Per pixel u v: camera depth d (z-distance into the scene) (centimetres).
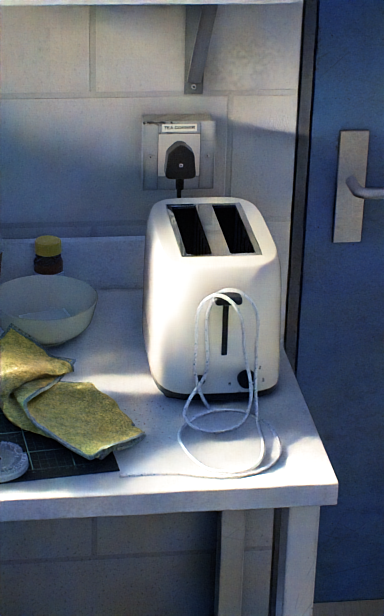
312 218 221.4
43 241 209.6
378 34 210.6
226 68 209.7
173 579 245.7
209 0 184.6
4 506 167.3
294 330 228.9
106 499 168.7
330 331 229.9
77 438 175.6
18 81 206.5
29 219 215.4
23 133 209.8
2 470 168.8
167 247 186.6
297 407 188.1
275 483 171.4
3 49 204.3
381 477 242.7
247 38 208.2
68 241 215.7
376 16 209.5
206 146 209.5
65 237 217.3
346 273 226.0
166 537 242.0
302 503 172.4
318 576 249.5
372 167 219.2
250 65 210.0
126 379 193.8
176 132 208.0
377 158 218.7
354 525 246.0
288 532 178.8
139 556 242.9
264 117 213.5
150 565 243.9
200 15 193.0
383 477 242.8
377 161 218.9
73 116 209.7
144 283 199.8
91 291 205.2
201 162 210.4
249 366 186.6
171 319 184.0
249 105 212.5
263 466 174.7
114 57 206.9
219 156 215.2
